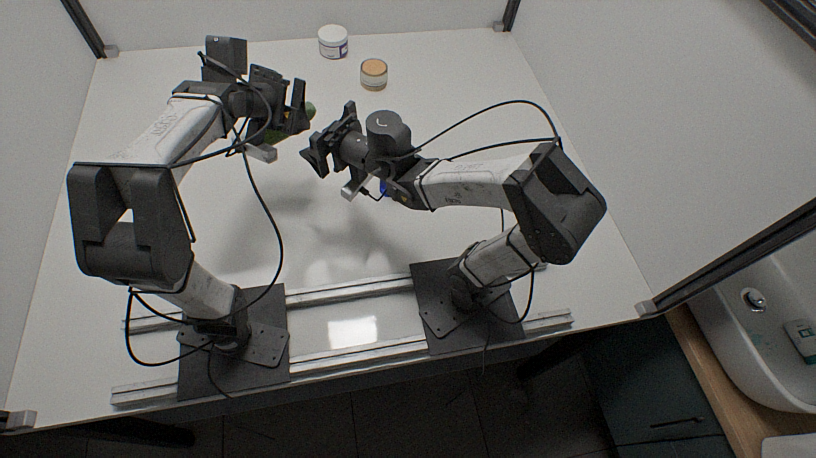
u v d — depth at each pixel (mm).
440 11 1308
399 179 657
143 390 718
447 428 1467
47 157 918
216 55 592
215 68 597
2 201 770
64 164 977
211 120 486
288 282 869
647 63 839
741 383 809
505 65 1294
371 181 1022
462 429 1468
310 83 1192
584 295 898
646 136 869
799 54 568
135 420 1032
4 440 1350
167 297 512
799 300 948
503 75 1268
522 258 566
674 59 774
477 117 1164
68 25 1062
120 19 1136
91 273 420
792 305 943
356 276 887
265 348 750
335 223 952
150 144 439
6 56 825
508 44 1353
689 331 910
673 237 834
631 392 1126
